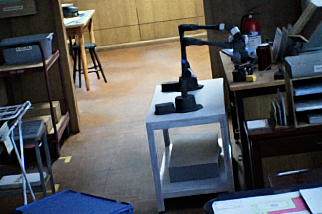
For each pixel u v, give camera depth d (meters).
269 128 4.499
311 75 4.381
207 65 10.456
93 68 11.343
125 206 4.744
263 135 4.429
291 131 4.422
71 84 7.908
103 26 12.632
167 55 11.568
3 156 7.510
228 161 5.437
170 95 6.105
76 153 7.282
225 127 5.391
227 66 6.182
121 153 7.094
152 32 12.639
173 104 5.578
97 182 6.400
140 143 7.323
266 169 5.691
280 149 4.445
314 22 5.614
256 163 4.481
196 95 5.991
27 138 5.741
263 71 5.772
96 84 10.213
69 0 12.561
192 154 5.855
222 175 5.658
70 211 4.819
